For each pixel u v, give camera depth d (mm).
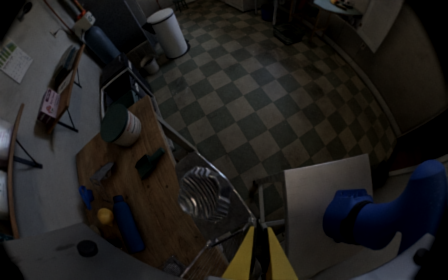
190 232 436
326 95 1407
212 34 1937
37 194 271
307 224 357
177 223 450
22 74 221
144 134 561
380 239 119
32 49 258
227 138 1448
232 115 1505
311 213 364
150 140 549
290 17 1624
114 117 478
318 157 1255
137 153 543
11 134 143
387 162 1030
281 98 1478
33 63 304
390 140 1081
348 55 1387
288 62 1598
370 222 164
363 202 234
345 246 298
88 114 884
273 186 1262
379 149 1107
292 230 361
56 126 522
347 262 473
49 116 398
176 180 491
